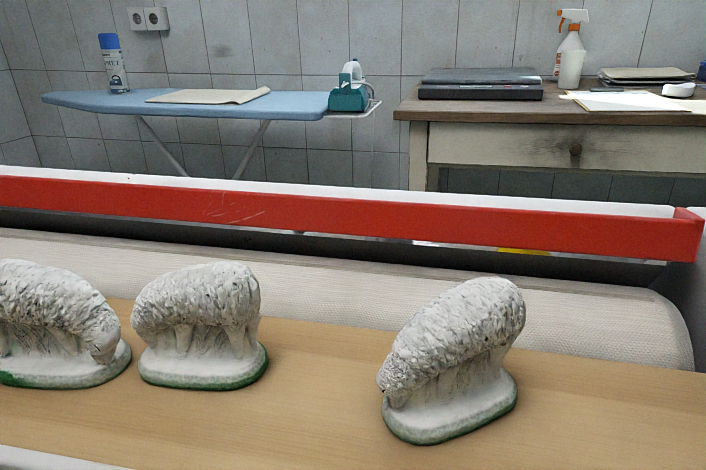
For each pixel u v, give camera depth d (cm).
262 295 45.3
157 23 200.0
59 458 29.4
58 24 216.2
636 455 28.8
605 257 43.9
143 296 33.6
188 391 34.3
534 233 40.8
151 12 198.7
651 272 45.0
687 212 39.6
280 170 219.9
